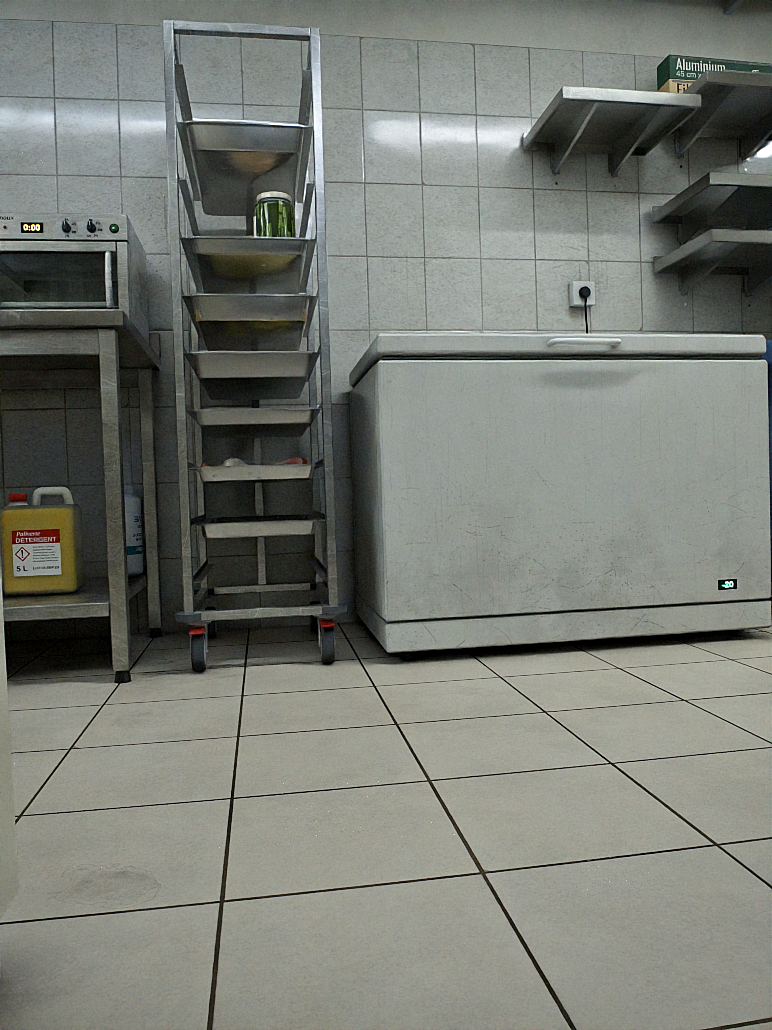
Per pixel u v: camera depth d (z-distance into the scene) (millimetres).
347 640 2357
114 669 1892
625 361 2086
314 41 1993
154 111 2530
